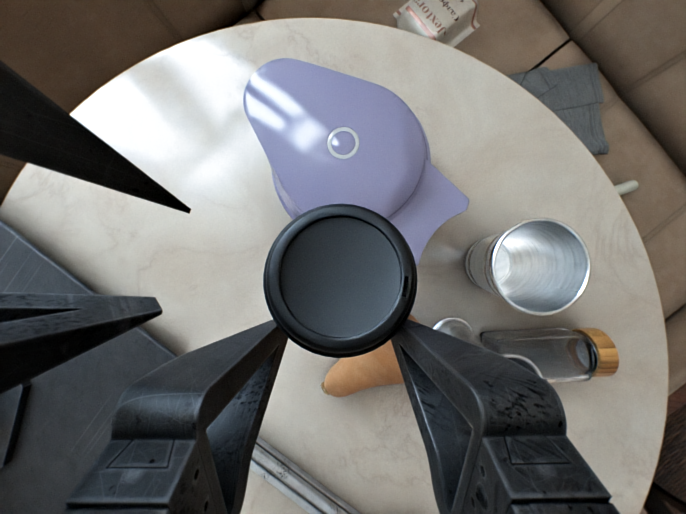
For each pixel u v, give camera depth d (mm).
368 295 113
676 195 587
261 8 611
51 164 55
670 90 536
